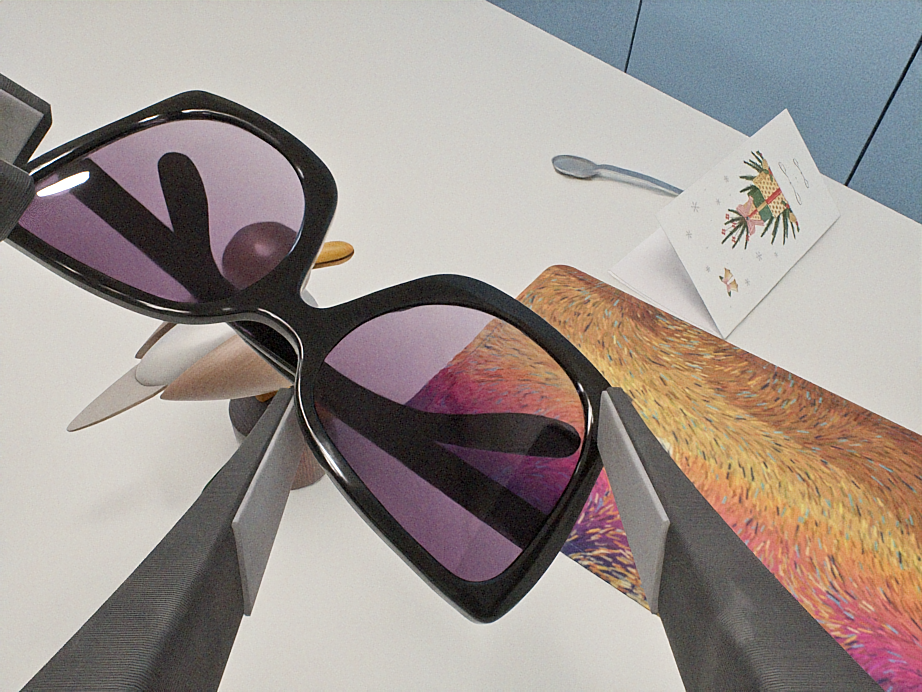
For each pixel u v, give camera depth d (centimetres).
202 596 10.2
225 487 12.3
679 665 11.1
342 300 53.2
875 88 71.0
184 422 45.3
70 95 70.3
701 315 53.5
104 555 39.3
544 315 52.8
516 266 56.6
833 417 47.6
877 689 8.4
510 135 69.1
